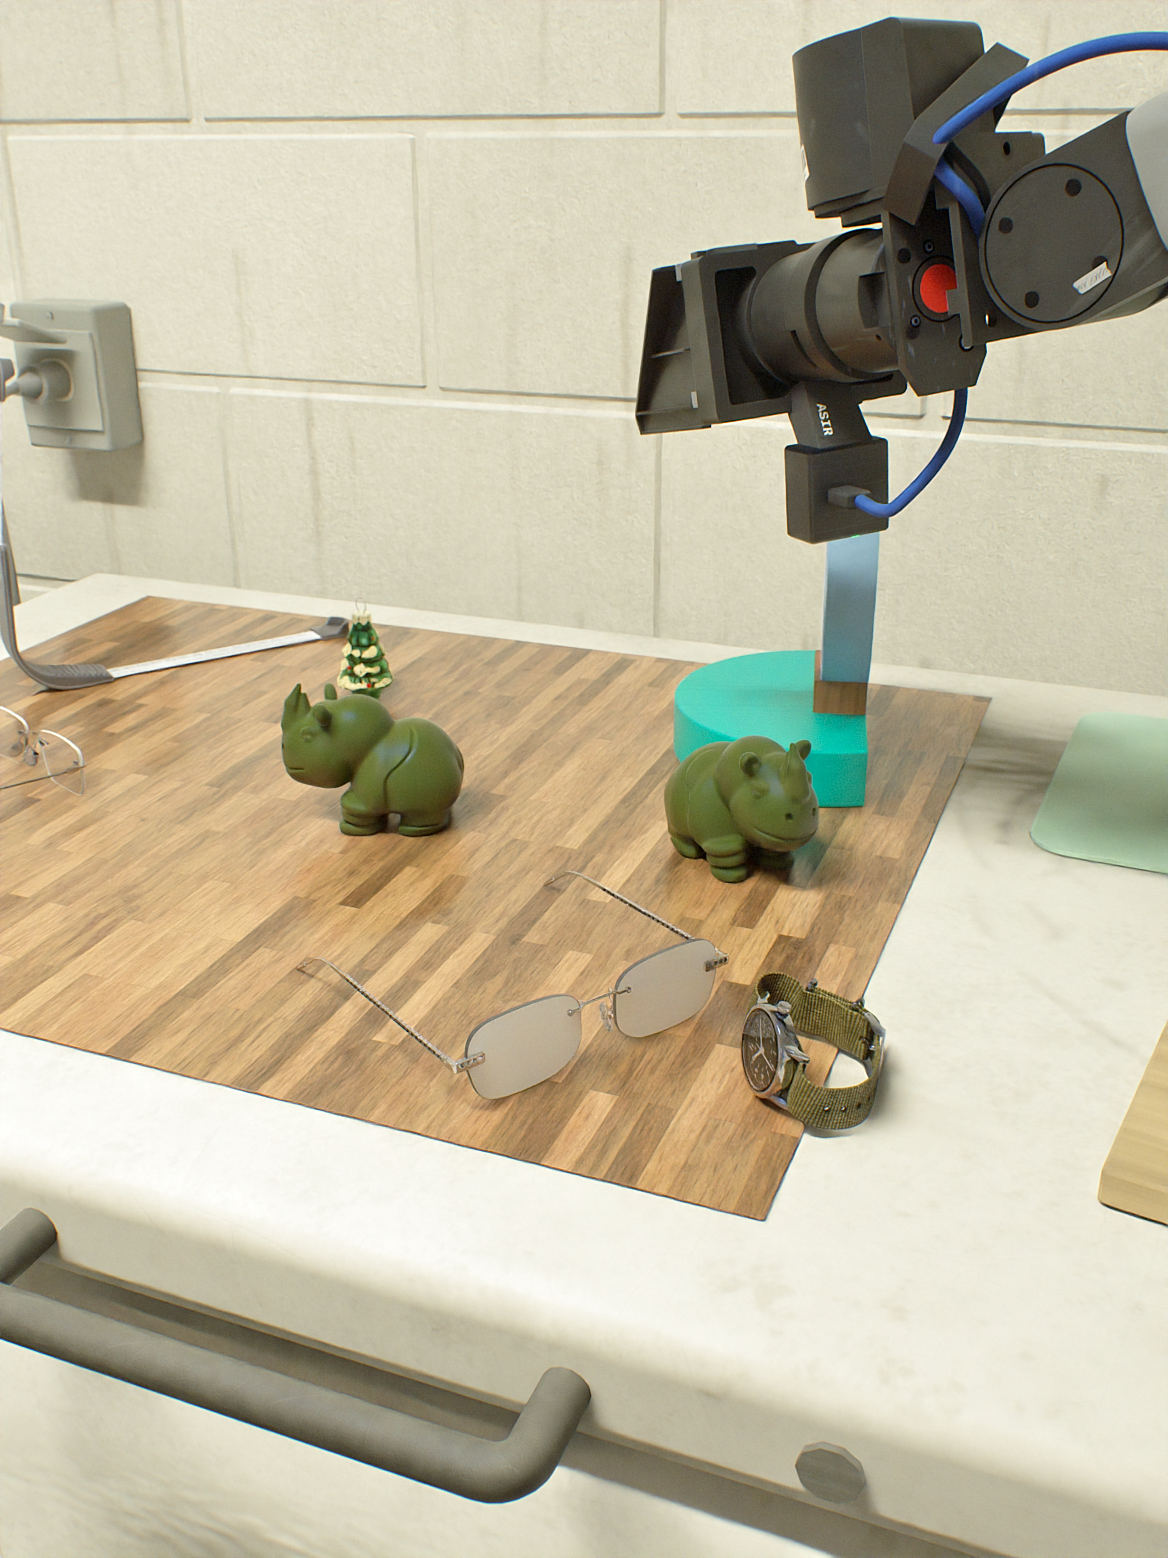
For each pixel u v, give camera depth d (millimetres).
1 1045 641
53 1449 645
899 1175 557
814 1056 625
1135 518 1074
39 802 865
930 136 543
